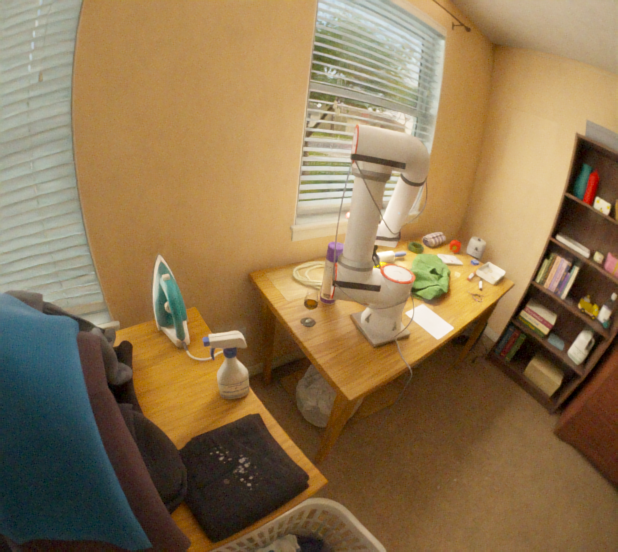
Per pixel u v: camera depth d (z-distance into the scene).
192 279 1.106
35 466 0.168
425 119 1.349
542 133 1.281
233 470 0.480
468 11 0.986
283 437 0.596
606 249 1.008
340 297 0.850
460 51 1.190
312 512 0.910
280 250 1.271
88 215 0.760
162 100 0.717
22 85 0.427
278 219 1.184
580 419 0.909
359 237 0.776
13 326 0.228
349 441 1.261
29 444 0.171
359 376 0.761
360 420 1.372
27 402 0.188
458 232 2.161
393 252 1.394
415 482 1.025
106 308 1.022
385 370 0.784
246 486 0.448
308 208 1.256
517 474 0.925
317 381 1.265
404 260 1.444
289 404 1.452
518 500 0.774
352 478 1.070
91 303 0.924
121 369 0.589
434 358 1.816
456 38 1.122
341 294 0.839
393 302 0.833
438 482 1.005
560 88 1.003
